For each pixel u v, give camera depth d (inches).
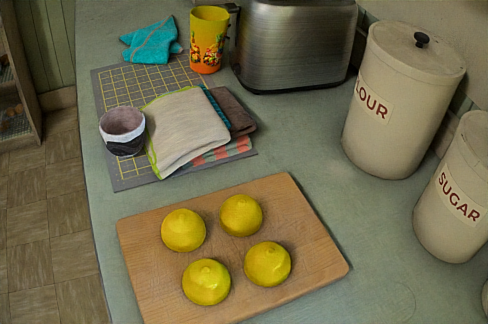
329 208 22.16
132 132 21.86
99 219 20.62
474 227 16.98
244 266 18.20
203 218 20.36
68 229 60.59
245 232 19.42
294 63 27.55
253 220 19.39
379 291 18.42
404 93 19.30
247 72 28.12
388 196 23.00
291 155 25.01
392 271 19.27
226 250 19.09
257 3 24.43
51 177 68.20
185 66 31.42
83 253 57.73
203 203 21.06
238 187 21.99
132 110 23.62
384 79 19.77
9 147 71.71
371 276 19.06
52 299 51.31
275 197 21.63
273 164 24.36
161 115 23.99
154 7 40.12
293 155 25.02
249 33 25.97
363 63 21.60
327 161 24.82
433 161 25.49
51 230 60.05
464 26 20.91
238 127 24.22
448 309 17.48
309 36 26.19
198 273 16.59
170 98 24.81
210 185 22.89
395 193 23.20
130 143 22.42
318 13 25.10
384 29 21.00
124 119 24.03
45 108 80.34
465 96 22.67
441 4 22.22
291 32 25.55
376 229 21.22
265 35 25.45
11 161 70.23
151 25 36.65
